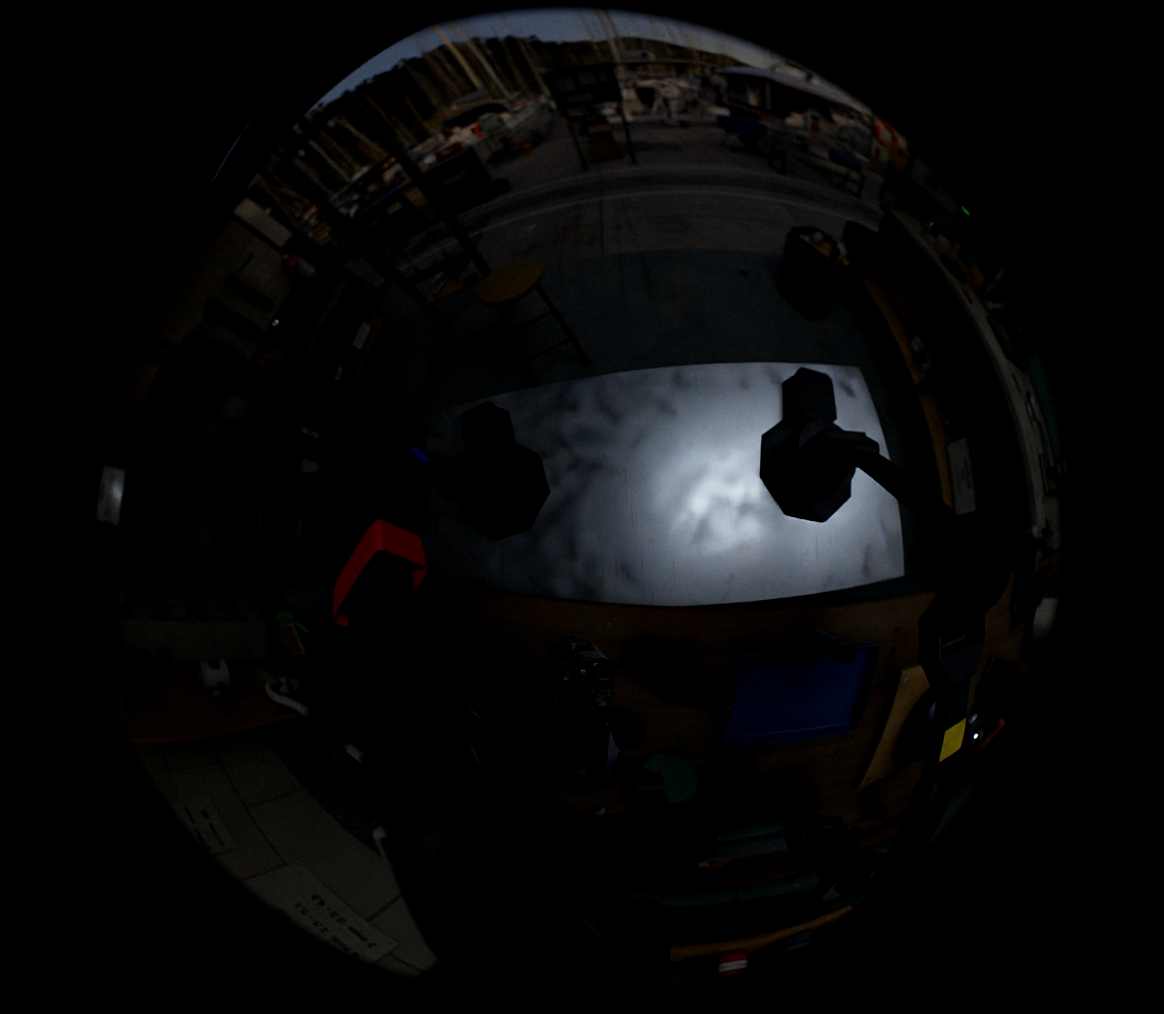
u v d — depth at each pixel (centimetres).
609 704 18.6
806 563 40.6
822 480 35.2
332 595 65.8
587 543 53.2
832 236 114.5
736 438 48.1
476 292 201.5
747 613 38.1
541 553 55.5
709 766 33.9
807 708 30.6
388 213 244.3
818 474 35.5
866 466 24.2
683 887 21.5
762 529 44.3
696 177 166.4
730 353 132.3
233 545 122.9
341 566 14.4
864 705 24.8
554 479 57.3
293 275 129.1
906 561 84.2
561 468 57.3
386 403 206.3
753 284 133.3
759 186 143.0
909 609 26.9
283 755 40.8
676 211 162.1
